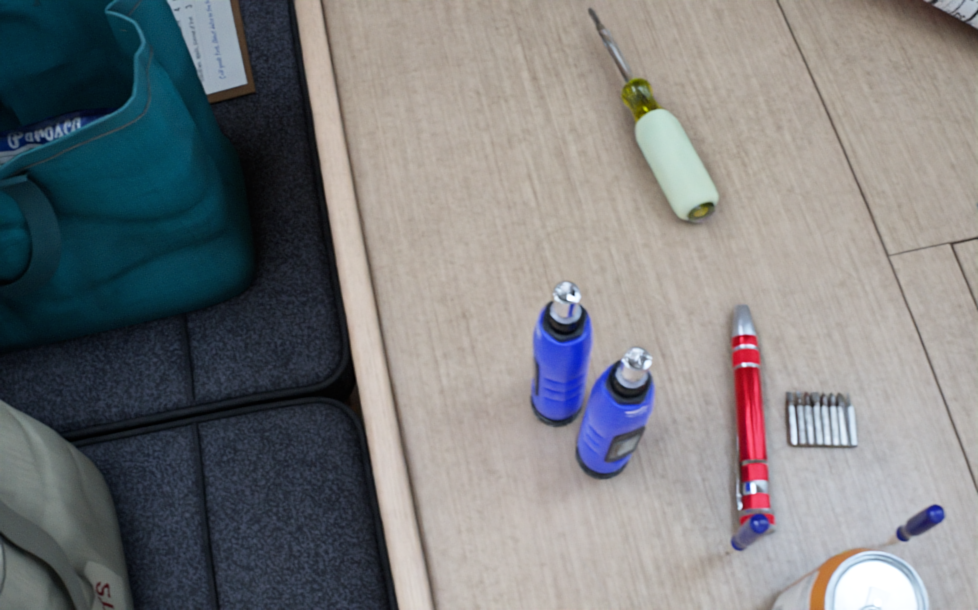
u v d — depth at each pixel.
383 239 0.716
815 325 0.683
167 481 0.918
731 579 0.616
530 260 0.707
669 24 0.789
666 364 0.674
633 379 0.502
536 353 0.564
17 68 0.871
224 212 0.888
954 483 0.636
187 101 0.860
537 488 0.642
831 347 0.676
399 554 0.609
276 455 0.925
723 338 0.681
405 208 0.726
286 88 1.102
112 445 0.937
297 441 0.932
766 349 0.677
